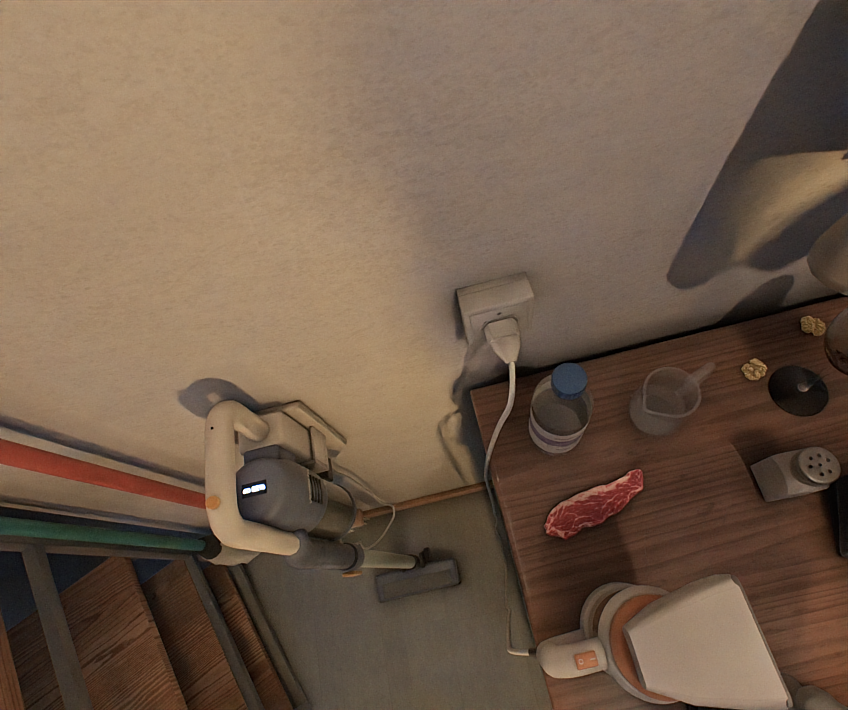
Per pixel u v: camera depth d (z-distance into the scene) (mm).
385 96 294
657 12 283
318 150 318
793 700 462
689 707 513
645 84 326
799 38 319
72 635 1054
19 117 261
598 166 385
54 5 221
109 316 423
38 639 1060
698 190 439
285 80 273
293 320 488
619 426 655
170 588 1281
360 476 1102
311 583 1480
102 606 1070
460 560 1450
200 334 475
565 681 549
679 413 651
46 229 328
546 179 386
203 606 1253
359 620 1421
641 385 673
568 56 296
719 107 357
